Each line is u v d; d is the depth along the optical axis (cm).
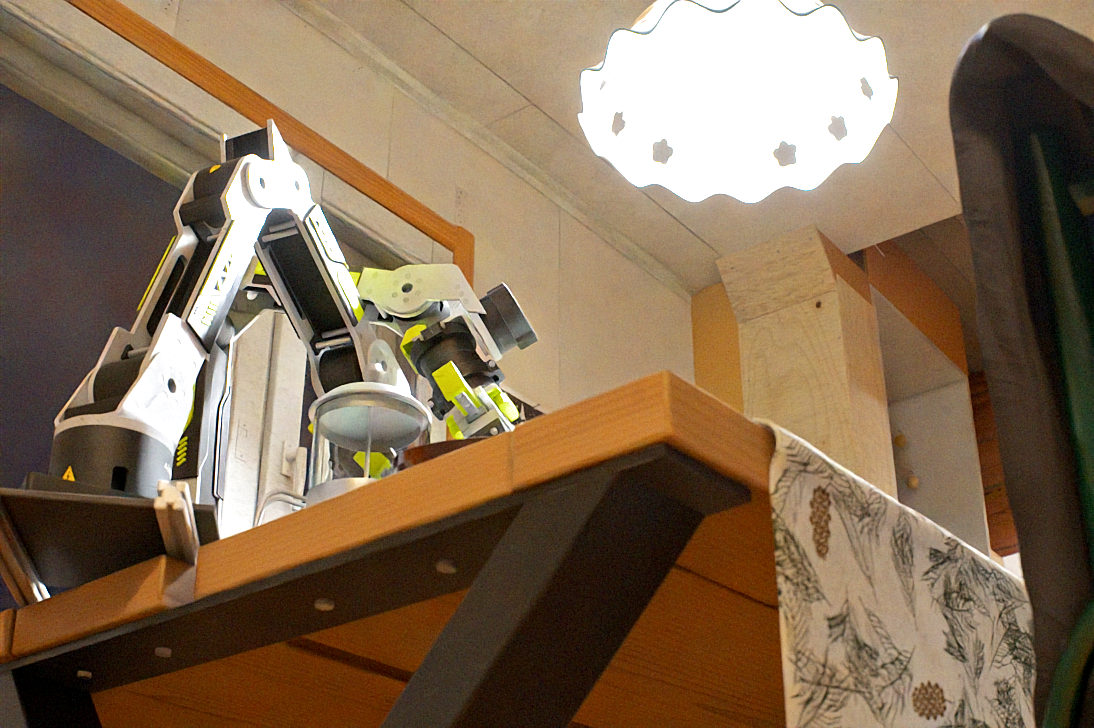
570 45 308.2
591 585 76.5
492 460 81.1
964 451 424.8
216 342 154.7
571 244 355.0
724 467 76.3
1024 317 73.8
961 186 76.8
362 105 302.8
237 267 123.8
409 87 317.1
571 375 337.9
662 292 385.6
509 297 144.4
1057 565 71.3
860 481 86.6
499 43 307.6
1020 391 73.2
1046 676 70.8
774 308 376.9
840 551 82.7
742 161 198.2
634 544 77.3
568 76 317.4
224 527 235.2
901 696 83.5
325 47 298.1
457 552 84.8
